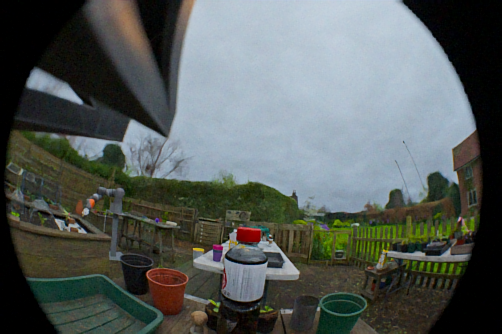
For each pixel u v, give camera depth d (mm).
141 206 5584
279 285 1922
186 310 259
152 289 225
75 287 90
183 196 6909
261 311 238
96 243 805
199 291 1486
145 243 2211
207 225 4951
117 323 104
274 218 8363
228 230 6069
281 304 1313
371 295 863
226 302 182
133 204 5667
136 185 7473
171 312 219
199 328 176
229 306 174
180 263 2415
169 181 7276
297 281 2048
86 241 687
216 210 6636
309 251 3234
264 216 7196
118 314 130
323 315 158
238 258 195
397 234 1364
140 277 265
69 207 2536
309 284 1871
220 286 865
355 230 2724
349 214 20622
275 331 206
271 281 2097
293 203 12373
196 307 285
